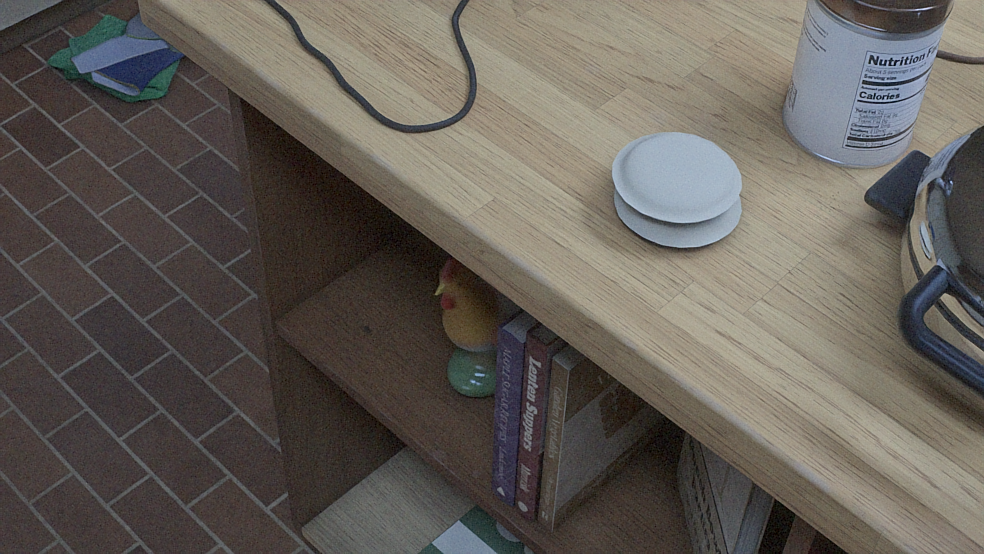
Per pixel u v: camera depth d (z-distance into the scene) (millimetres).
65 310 2077
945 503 795
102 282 2116
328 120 1004
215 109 2384
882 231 941
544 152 985
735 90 1035
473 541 1554
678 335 876
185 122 2361
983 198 817
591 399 1155
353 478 1729
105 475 1883
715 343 873
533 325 1127
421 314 1431
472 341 1285
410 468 1762
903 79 924
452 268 1219
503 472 1250
